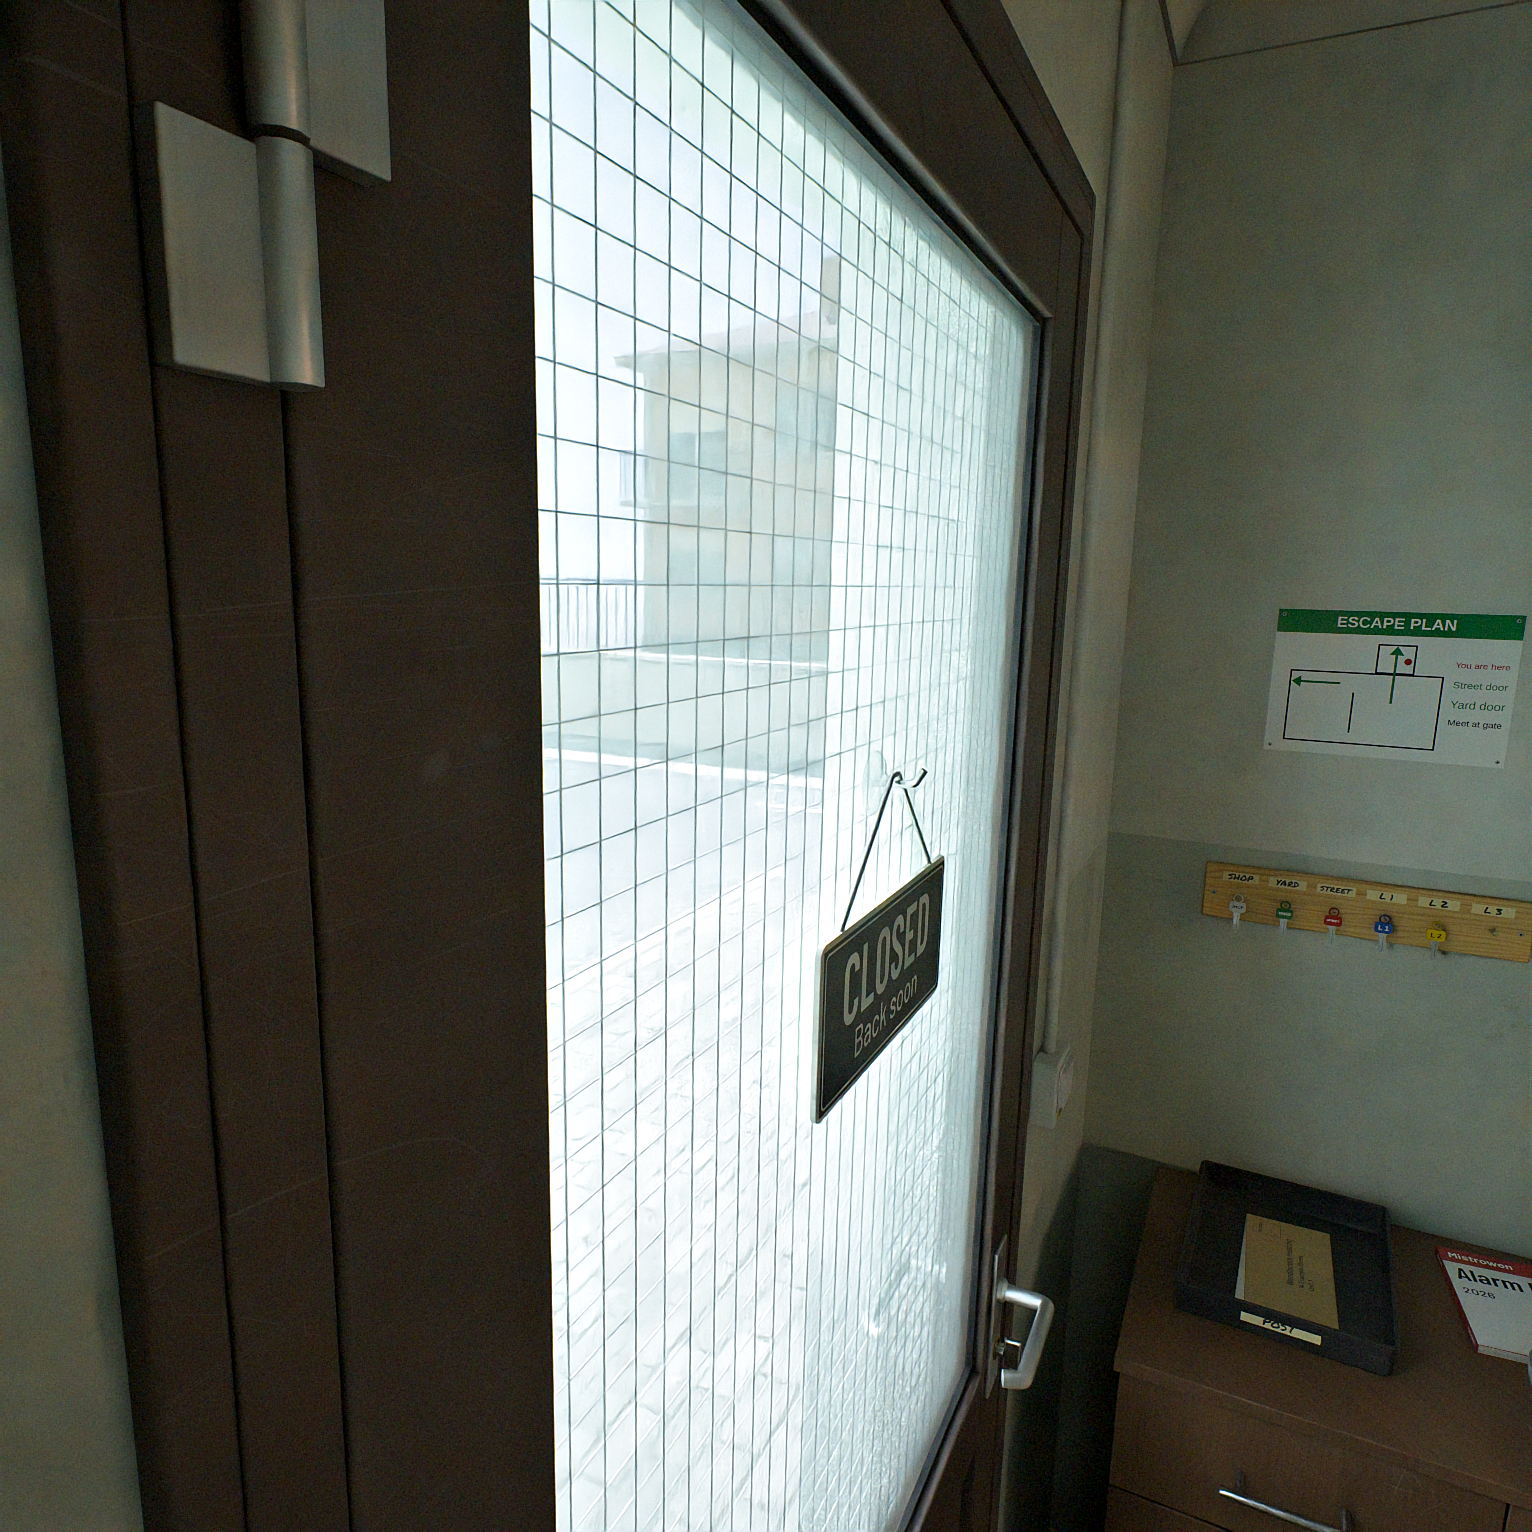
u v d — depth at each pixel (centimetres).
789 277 50.1
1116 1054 172.6
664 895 45.4
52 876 21.3
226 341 21.6
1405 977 151.8
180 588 21.9
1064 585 108.1
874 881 70.3
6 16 18.3
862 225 57.3
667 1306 49.6
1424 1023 151.6
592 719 39.3
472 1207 32.8
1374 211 139.3
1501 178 132.9
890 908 68.5
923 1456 100.2
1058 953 125.8
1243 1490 123.8
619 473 39.3
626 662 41.0
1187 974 165.5
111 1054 21.9
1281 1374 125.3
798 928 59.3
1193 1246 148.6
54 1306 22.2
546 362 34.9
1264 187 144.5
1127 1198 175.6
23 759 20.6
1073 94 94.6
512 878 32.9
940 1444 102.3
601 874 40.9
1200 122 146.7
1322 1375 125.3
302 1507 27.4
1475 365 137.0
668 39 39.3
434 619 28.7
